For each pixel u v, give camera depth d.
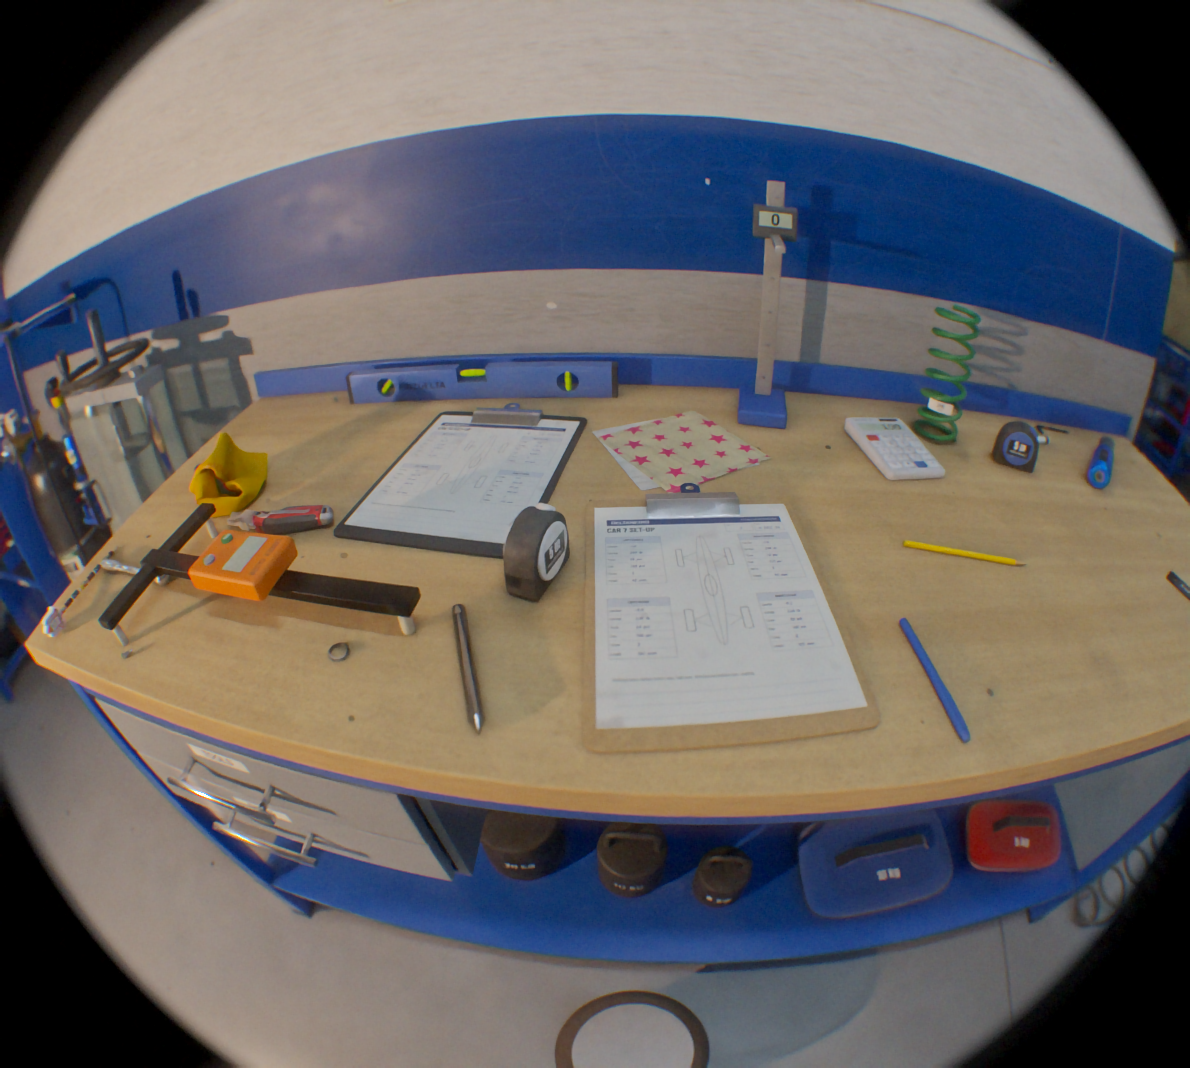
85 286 0.856
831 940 0.774
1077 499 0.637
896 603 0.500
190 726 0.418
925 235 0.725
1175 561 0.504
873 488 0.664
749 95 0.647
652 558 0.562
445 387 0.892
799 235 0.765
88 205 0.739
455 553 0.583
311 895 0.851
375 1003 0.816
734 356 0.893
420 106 0.690
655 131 0.700
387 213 0.797
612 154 0.727
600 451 0.746
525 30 0.613
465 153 0.737
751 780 0.367
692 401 0.870
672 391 0.902
